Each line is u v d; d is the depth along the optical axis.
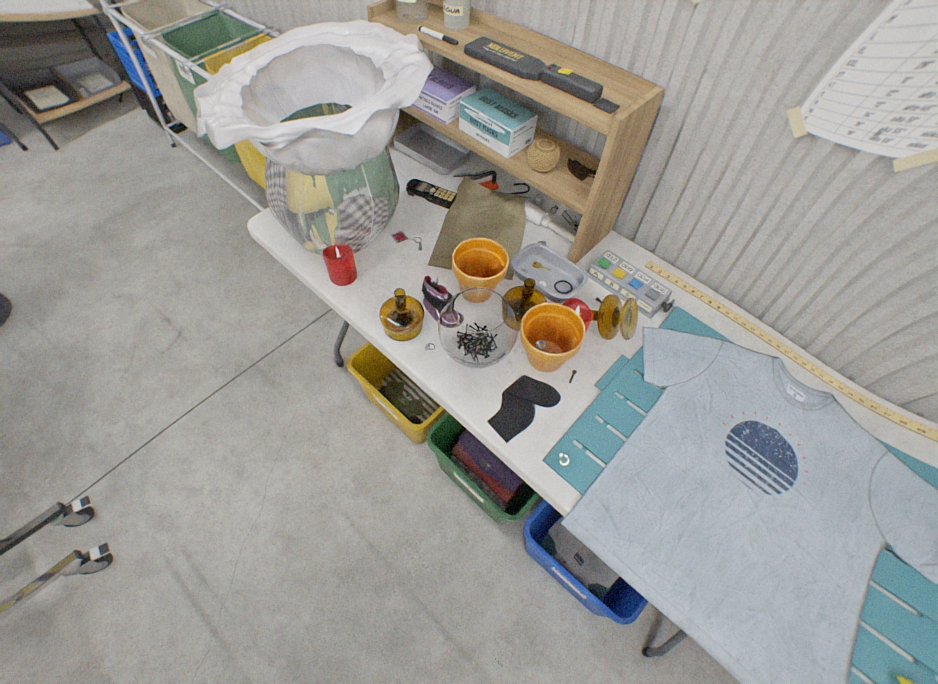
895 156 0.871
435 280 1.322
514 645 1.460
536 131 1.376
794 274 1.137
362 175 1.177
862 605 0.869
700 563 0.902
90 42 3.130
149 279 2.285
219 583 1.551
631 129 1.054
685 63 1.024
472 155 1.636
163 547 1.609
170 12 2.376
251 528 1.654
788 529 0.933
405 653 1.447
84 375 1.986
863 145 0.885
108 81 3.033
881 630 0.855
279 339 2.095
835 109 0.880
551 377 1.151
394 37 1.218
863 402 1.108
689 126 1.109
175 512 1.678
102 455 1.789
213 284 2.268
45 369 1.999
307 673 1.409
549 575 1.576
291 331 2.119
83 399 1.922
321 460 1.792
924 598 0.888
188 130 2.981
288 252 1.377
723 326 1.239
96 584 1.534
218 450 1.812
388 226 1.441
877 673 0.825
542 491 1.011
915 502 0.972
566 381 1.145
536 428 1.077
